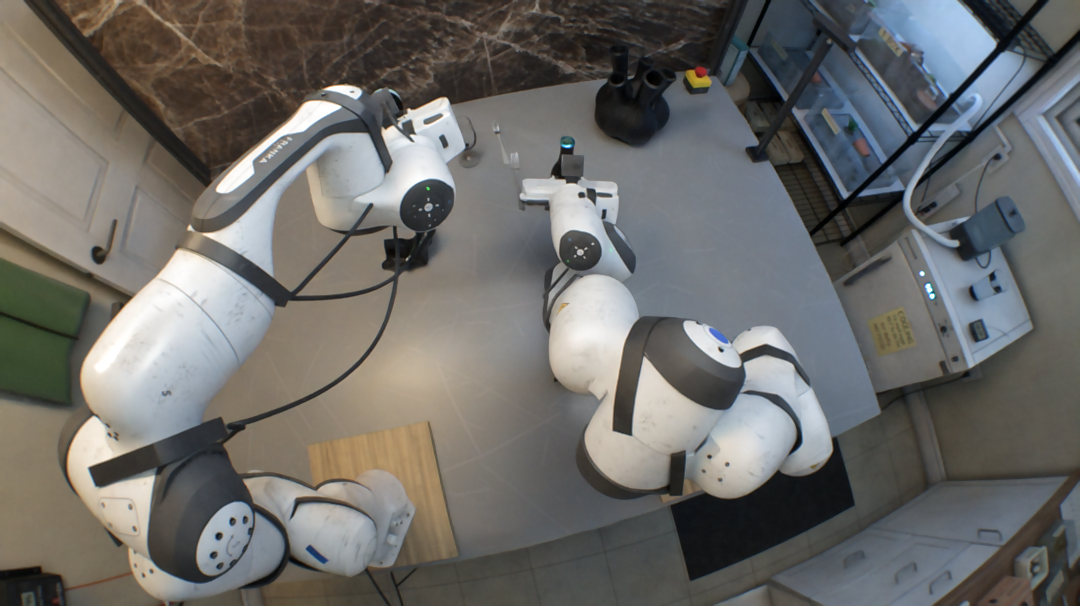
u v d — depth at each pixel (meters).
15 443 0.581
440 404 0.937
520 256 1.065
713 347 0.351
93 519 0.766
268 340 0.981
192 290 0.263
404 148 0.489
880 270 1.267
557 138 1.200
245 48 0.821
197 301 0.263
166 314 0.242
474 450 0.903
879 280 1.280
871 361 1.380
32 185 0.654
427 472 0.872
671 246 1.080
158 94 0.811
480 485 0.877
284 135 0.344
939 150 1.203
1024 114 0.855
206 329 0.264
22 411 0.627
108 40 0.607
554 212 0.736
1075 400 0.812
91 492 0.205
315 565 0.478
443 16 0.943
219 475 0.254
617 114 1.094
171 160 1.305
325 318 1.004
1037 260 0.943
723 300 1.030
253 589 1.362
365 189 0.451
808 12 1.637
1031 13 0.513
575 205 0.697
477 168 1.160
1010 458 1.097
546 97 1.261
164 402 0.231
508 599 1.451
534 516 0.855
